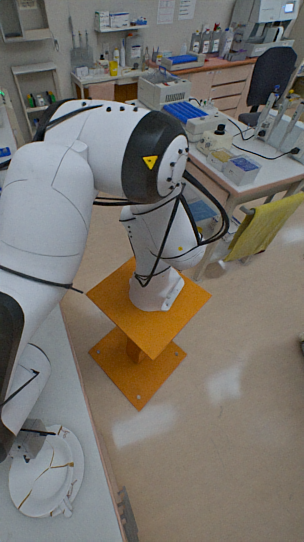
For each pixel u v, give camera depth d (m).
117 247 2.037
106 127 0.251
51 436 0.477
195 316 1.612
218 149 1.287
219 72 2.749
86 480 0.491
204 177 1.303
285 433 1.196
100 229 2.186
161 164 0.241
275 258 1.907
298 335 1.508
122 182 0.261
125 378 1.370
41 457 0.501
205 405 1.283
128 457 1.156
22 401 0.327
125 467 1.133
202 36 2.711
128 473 1.120
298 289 1.720
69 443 0.520
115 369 1.402
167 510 1.039
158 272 0.663
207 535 0.990
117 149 0.247
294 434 1.192
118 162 0.252
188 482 1.094
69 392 0.595
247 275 1.811
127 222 0.609
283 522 1.006
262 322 1.570
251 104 2.621
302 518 1.012
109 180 0.273
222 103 3.062
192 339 1.513
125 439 1.201
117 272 0.933
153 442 1.190
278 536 0.982
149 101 1.750
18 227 0.235
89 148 0.264
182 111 1.506
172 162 0.244
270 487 1.075
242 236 1.283
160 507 1.046
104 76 2.555
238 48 2.907
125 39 2.687
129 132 0.241
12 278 0.249
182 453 1.160
